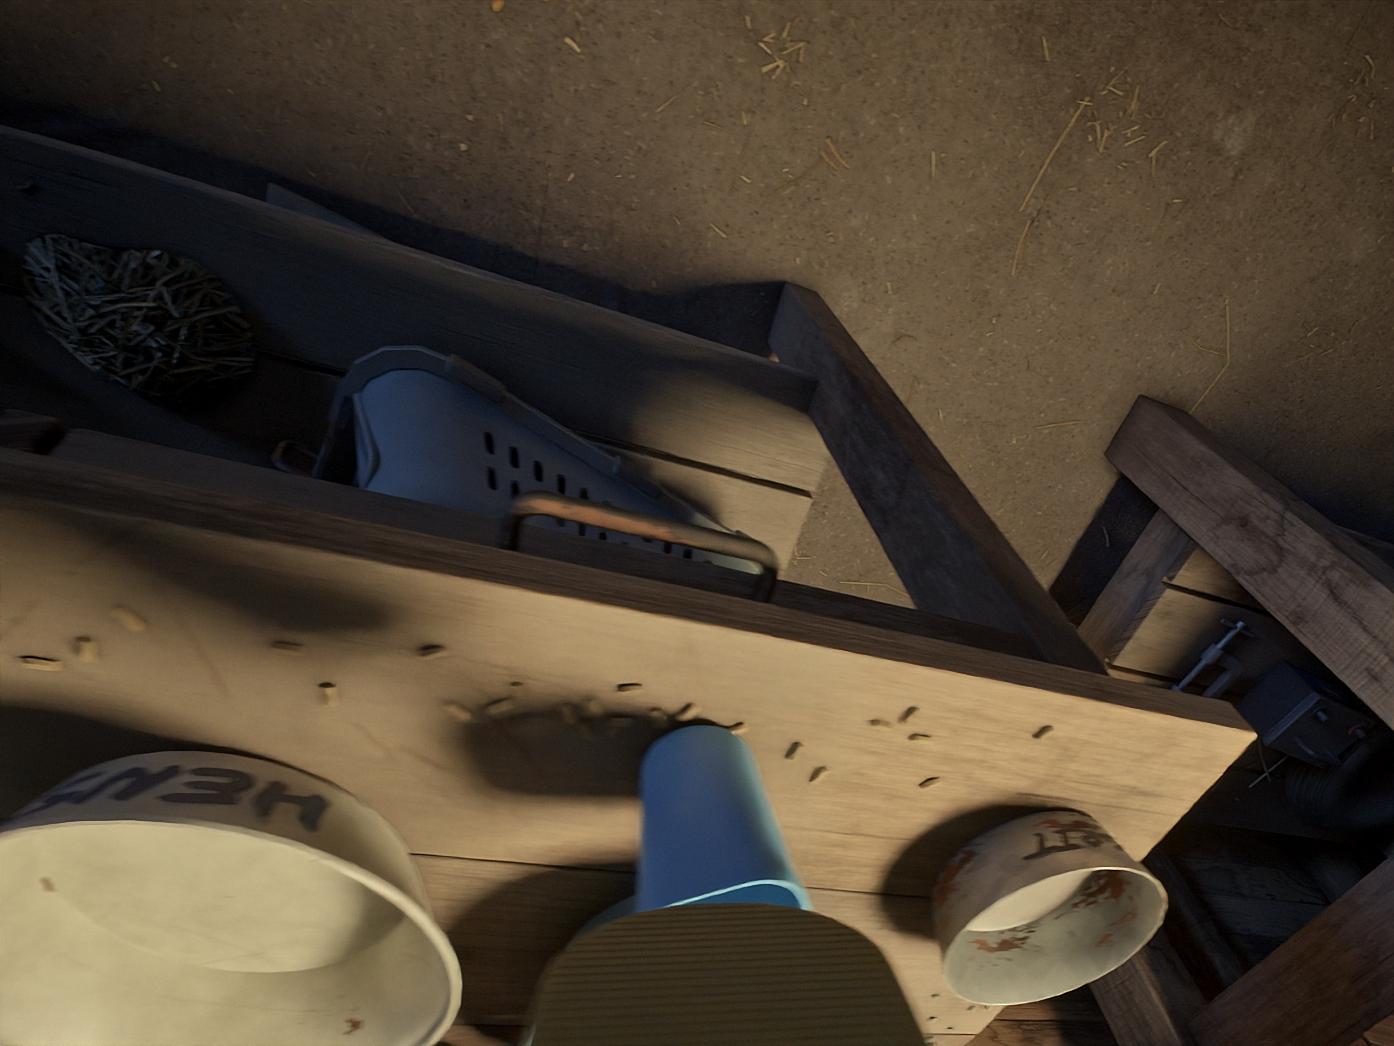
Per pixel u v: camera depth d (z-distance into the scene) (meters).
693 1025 0.199
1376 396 1.233
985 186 0.959
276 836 0.286
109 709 0.307
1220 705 0.438
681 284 0.982
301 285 0.729
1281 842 1.871
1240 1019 0.956
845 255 0.987
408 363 0.670
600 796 0.382
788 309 0.976
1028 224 0.993
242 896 0.384
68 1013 0.366
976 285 1.034
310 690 0.316
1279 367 1.175
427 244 0.913
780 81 0.861
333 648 0.305
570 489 0.722
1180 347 1.132
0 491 0.249
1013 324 1.075
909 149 0.922
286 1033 0.415
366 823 0.345
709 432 0.882
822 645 0.343
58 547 0.263
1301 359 1.172
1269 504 0.958
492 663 0.321
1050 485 1.253
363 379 0.673
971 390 1.129
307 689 0.315
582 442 0.738
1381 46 0.918
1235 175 0.991
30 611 0.276
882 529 0.694
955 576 0.582
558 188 0.896
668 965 0.226
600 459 0.752
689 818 0.314
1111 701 0.397
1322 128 0.969
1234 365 1.163
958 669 0.368
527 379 0.815
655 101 0.857
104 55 0.764
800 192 0.934
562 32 0.808
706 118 0.874
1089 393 1.159
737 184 0.920
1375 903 0.828
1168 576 1.115
